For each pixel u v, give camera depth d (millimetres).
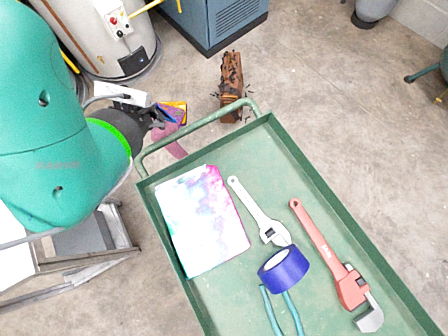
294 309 507
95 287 1248
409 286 1224
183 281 517
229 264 554
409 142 1518
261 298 527
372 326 487
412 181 1425
